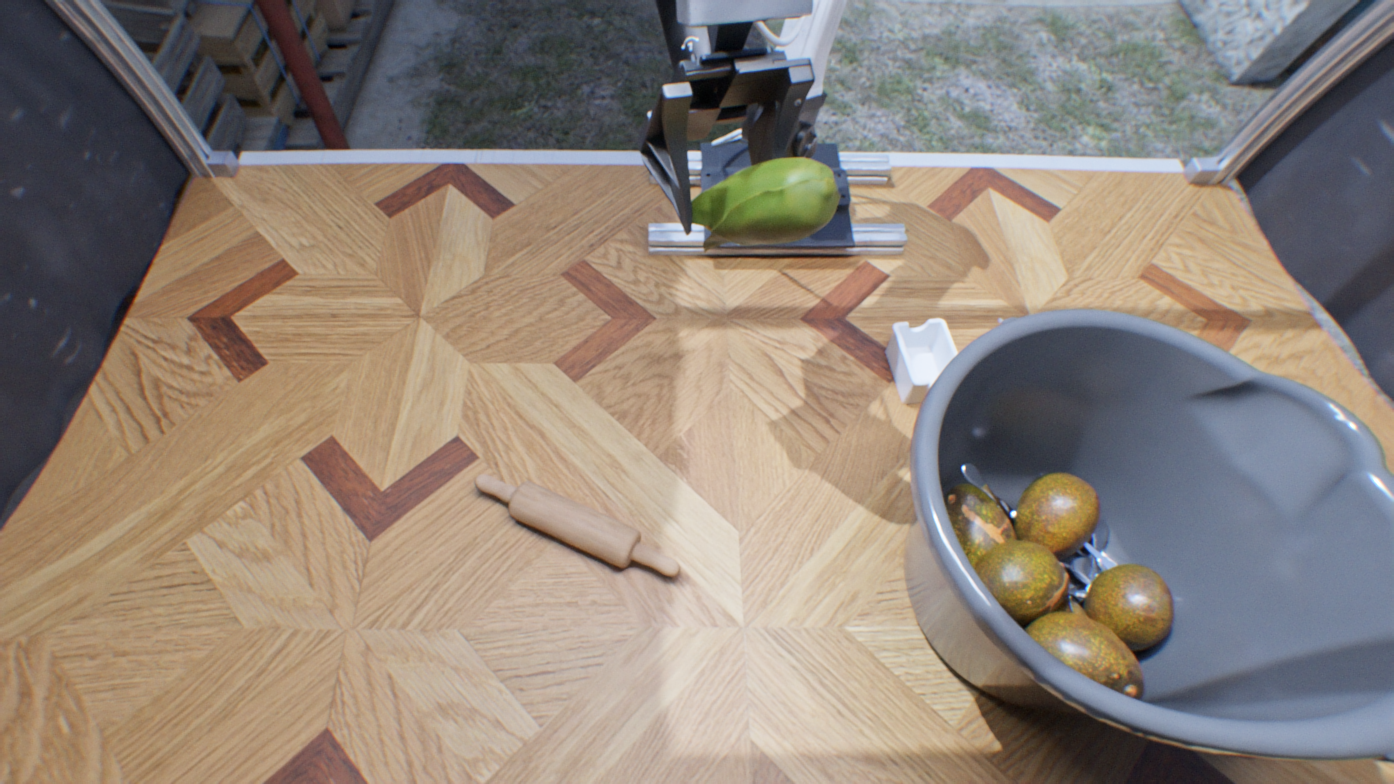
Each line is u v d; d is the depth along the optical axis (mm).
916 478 539
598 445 817
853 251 965
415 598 726
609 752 656
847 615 723
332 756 650
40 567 737
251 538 755
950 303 931
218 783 637
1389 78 907
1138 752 660
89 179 857
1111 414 683
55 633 704
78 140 852
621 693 682
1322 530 561
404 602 724
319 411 835
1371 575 529
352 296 923
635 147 2259
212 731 658
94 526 759
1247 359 893
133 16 1628
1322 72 921
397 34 2552
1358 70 934
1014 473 781
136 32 1656
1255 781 654
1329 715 462
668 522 771
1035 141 2307
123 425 822
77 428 819
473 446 815
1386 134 889
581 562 747
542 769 648
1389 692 473
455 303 920
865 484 797
